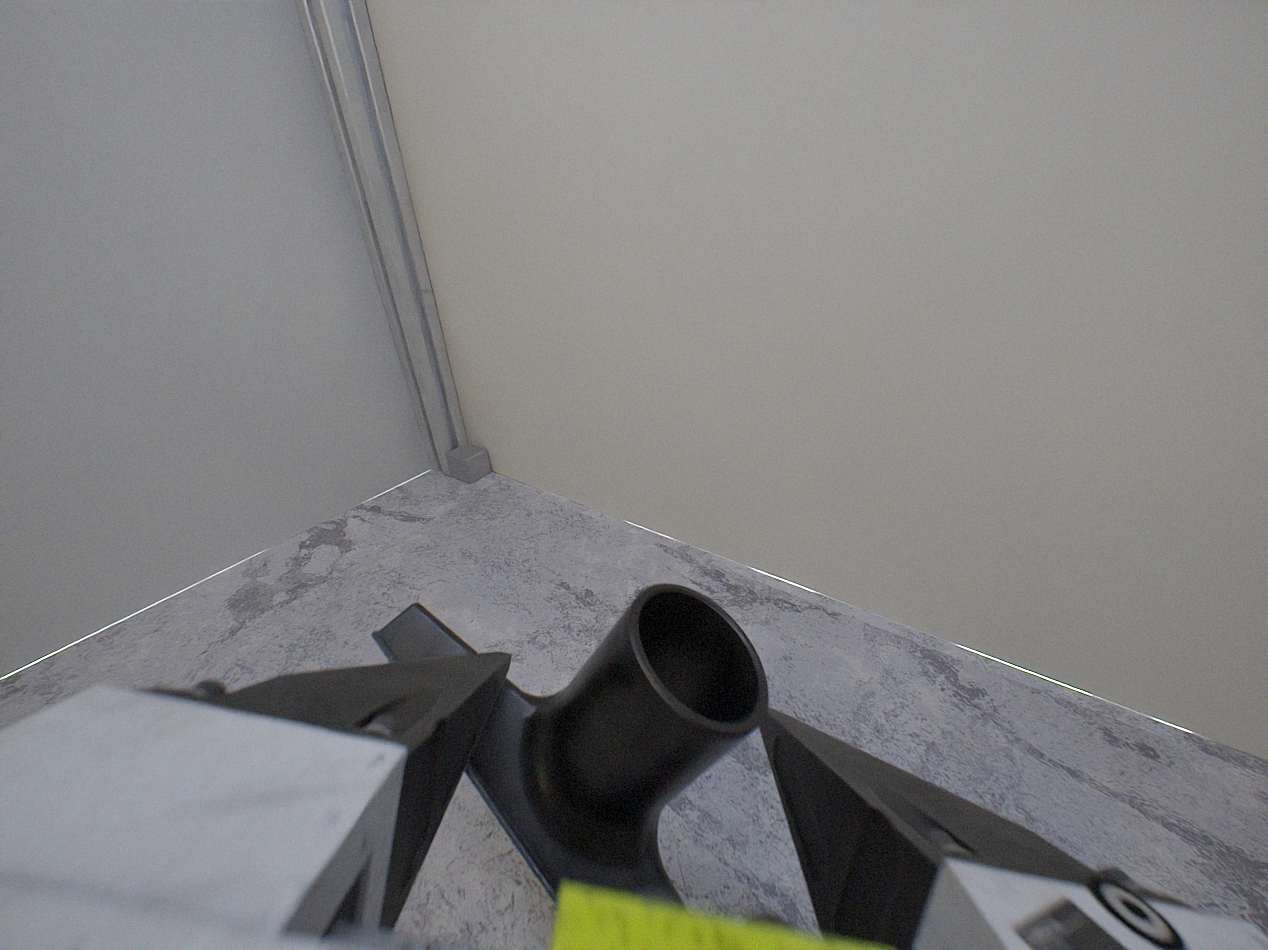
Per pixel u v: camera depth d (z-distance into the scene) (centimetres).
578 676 11.6
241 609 35.6
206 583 38.4
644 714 9.0
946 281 22.8
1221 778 23.4
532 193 34.4
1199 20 15.7
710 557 40.3
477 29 31.0
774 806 22.6
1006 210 20.5
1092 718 26.4
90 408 30.6
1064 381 22.0
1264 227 16.9
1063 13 17.3
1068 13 17.2
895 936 6.0
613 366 37.5
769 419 31.7
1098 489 23.1
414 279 45.1
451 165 37.7
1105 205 18.8
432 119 36.6
